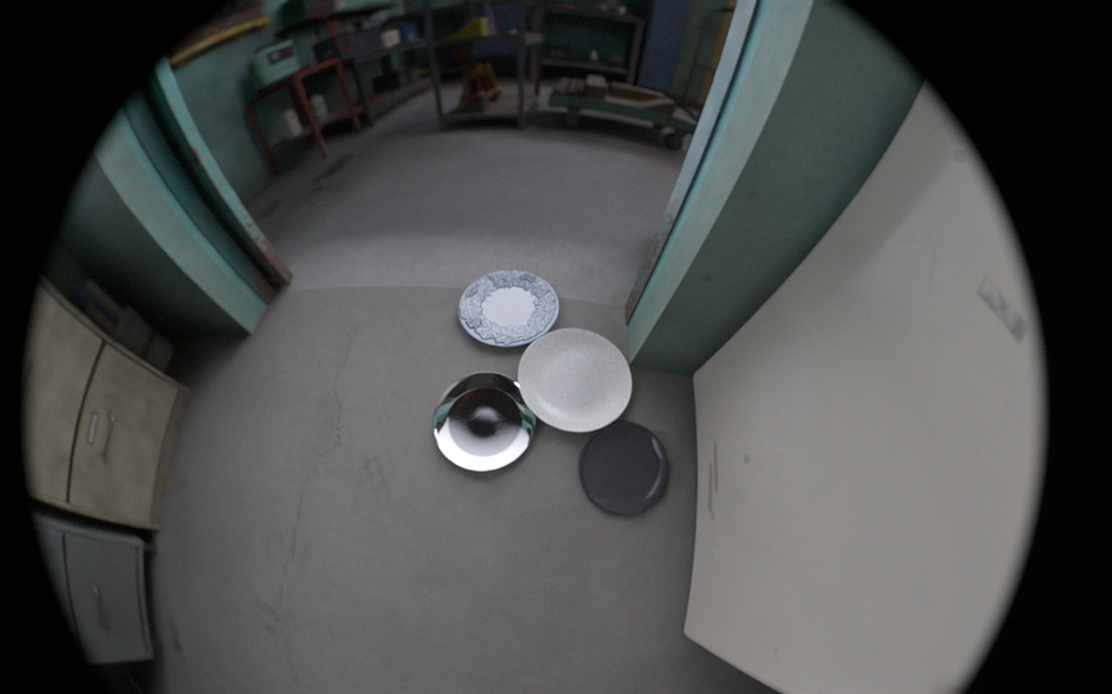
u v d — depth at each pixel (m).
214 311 0.467
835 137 0.092
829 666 0.104
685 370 0.538
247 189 0.857
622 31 1.142
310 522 0.437
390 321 0.587
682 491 0.481
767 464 0.280
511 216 0.719
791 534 0.217
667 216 0.365
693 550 0.444
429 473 0.482
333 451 0.486
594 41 1.313
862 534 0.130
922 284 0.077
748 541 0.283
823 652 0.119
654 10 0.718
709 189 0.242
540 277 0.635
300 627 0.361
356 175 0.867
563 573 0.433
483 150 0.900
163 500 0.394
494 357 0.560
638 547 0.448
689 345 0.461
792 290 0.246
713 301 0.353
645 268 0.475
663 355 0.505
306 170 0.968
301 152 1.101
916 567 0.067
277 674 0.307
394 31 0.769
